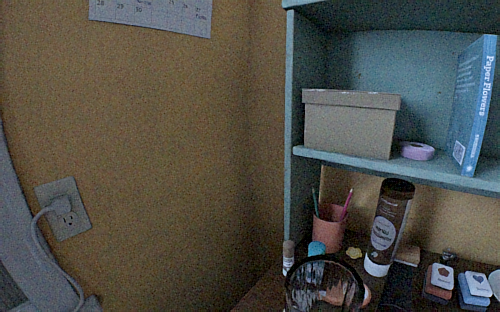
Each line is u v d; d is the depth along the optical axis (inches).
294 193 16.34
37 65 7.35
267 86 23.70
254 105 25.33
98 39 10.21
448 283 11.45
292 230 17.20
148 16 12.71
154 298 16.11
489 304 10.52
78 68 9.54
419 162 11.85
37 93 7.66
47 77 8.00
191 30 16.45
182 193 18.81
